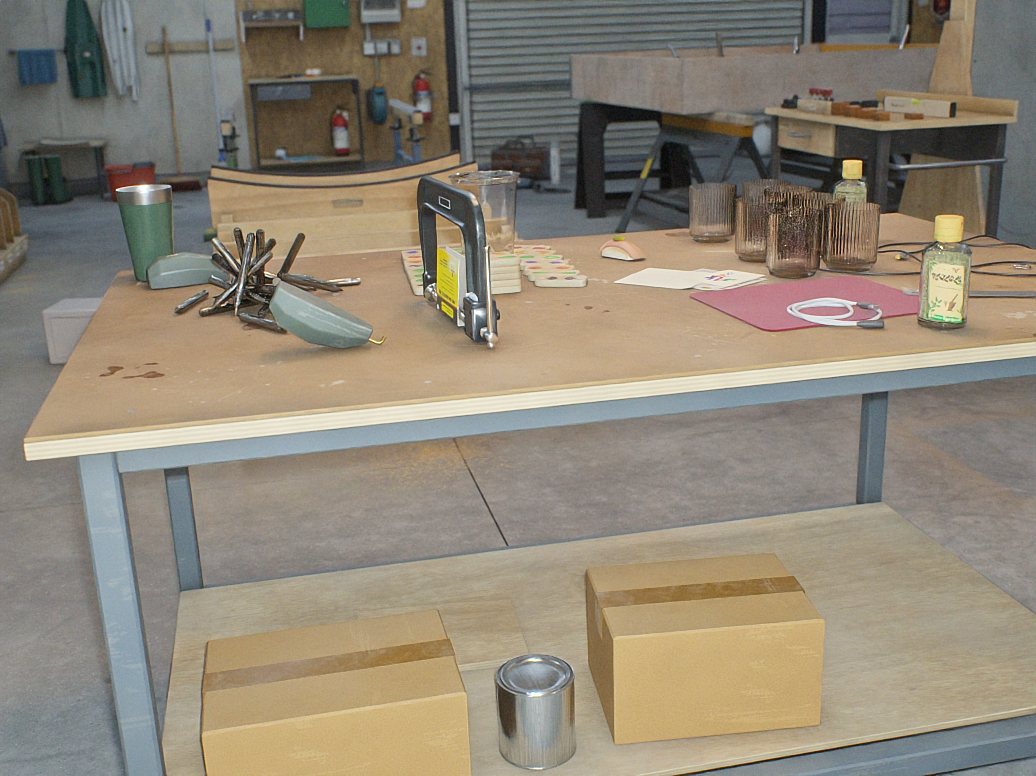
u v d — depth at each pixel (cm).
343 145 953.9
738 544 221.4
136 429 118.5
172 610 248.6
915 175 452.3
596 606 168.1
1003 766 187.1
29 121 918.5
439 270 158.9
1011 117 383.0
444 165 449.0
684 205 611.4
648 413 134.9
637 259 193.5
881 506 236.1
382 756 149.7
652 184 877.8
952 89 422.8
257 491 312.1
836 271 177.4
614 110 733.8
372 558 269.7
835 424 346.8
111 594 127.1
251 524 291.0
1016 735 162.0
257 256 167.3
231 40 931.6
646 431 346.9
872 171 470.1
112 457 122.9
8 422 377.2
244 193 399.9
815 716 163.1
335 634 165.5
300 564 268.0
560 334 148.1
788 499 294.1
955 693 170.4
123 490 126.8
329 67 956.0
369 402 123.7
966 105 407.8
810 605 162.5
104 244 704.8
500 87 985.1
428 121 986.1
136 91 926.4
